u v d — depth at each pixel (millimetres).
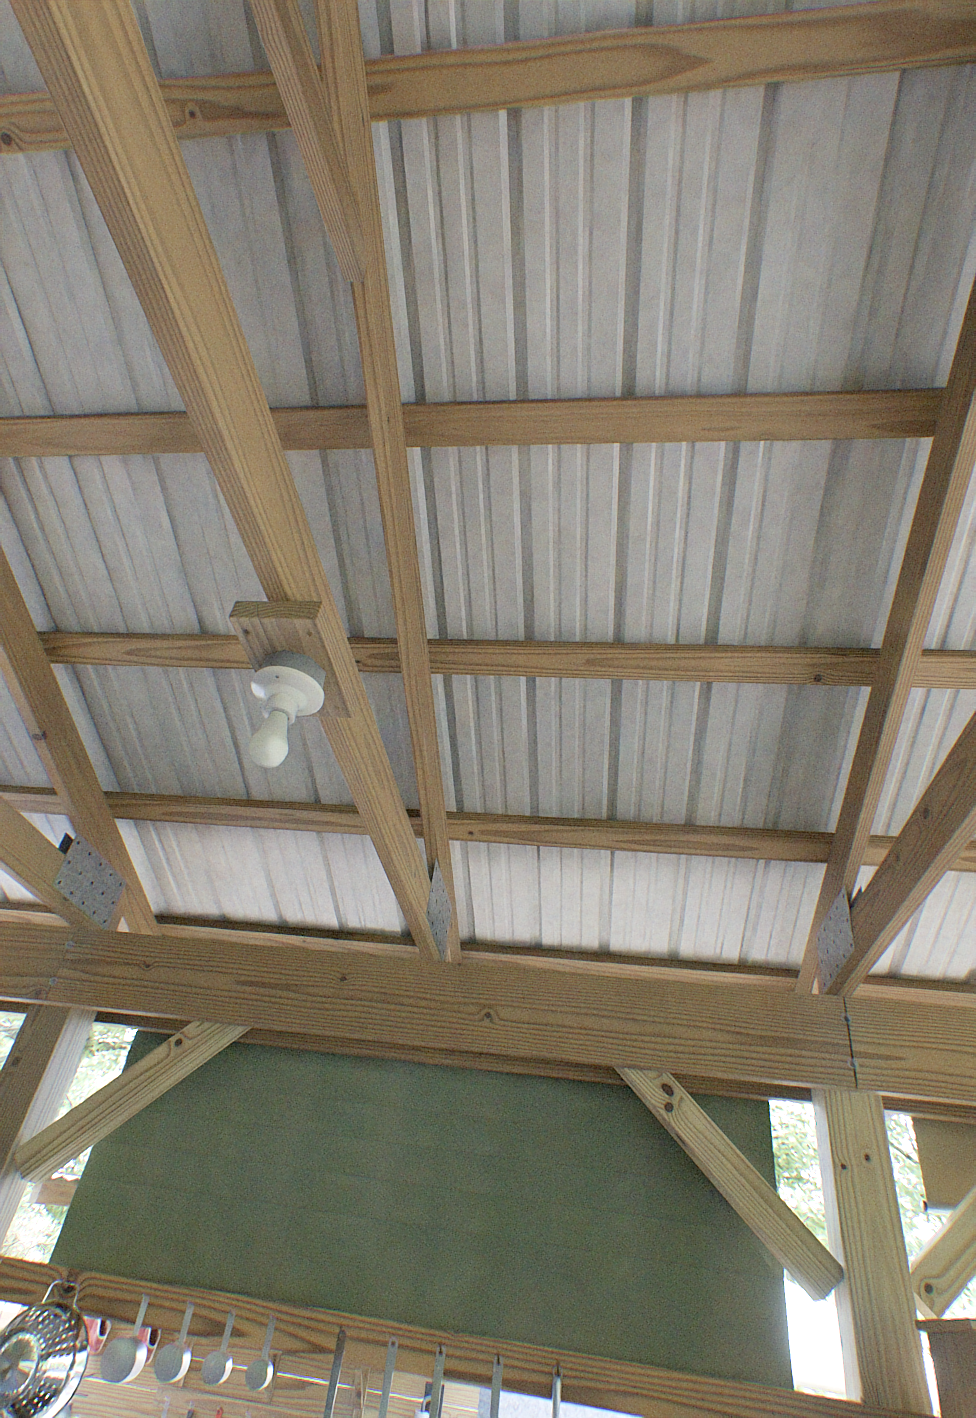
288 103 1198
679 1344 1930
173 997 2370
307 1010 2302
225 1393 3862
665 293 1606
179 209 866
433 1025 2236
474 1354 1785
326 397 1839
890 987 2547
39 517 2128
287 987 2350
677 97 1432
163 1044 2353
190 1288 1922
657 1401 1704
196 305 908
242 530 1107
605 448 1792
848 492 1760
